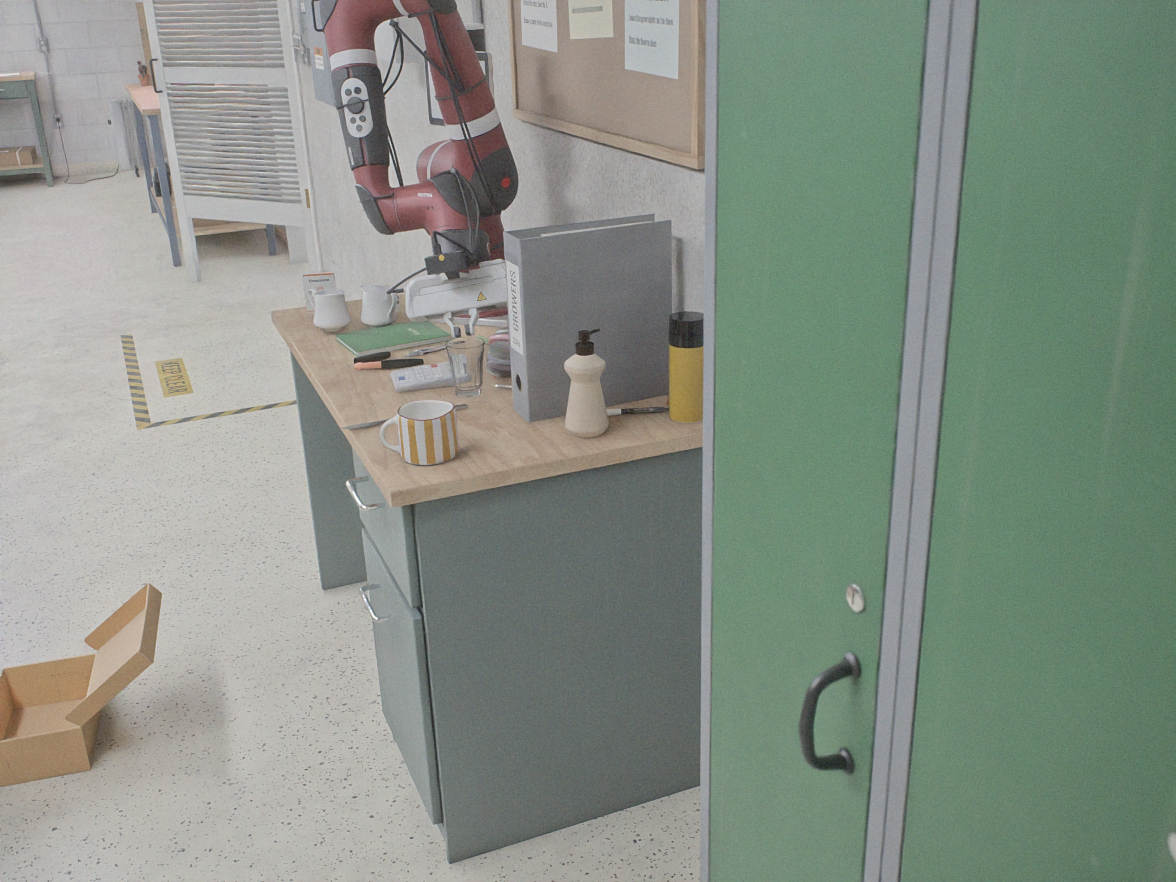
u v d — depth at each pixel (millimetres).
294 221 5615
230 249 6872
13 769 2275
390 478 1787
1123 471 615
